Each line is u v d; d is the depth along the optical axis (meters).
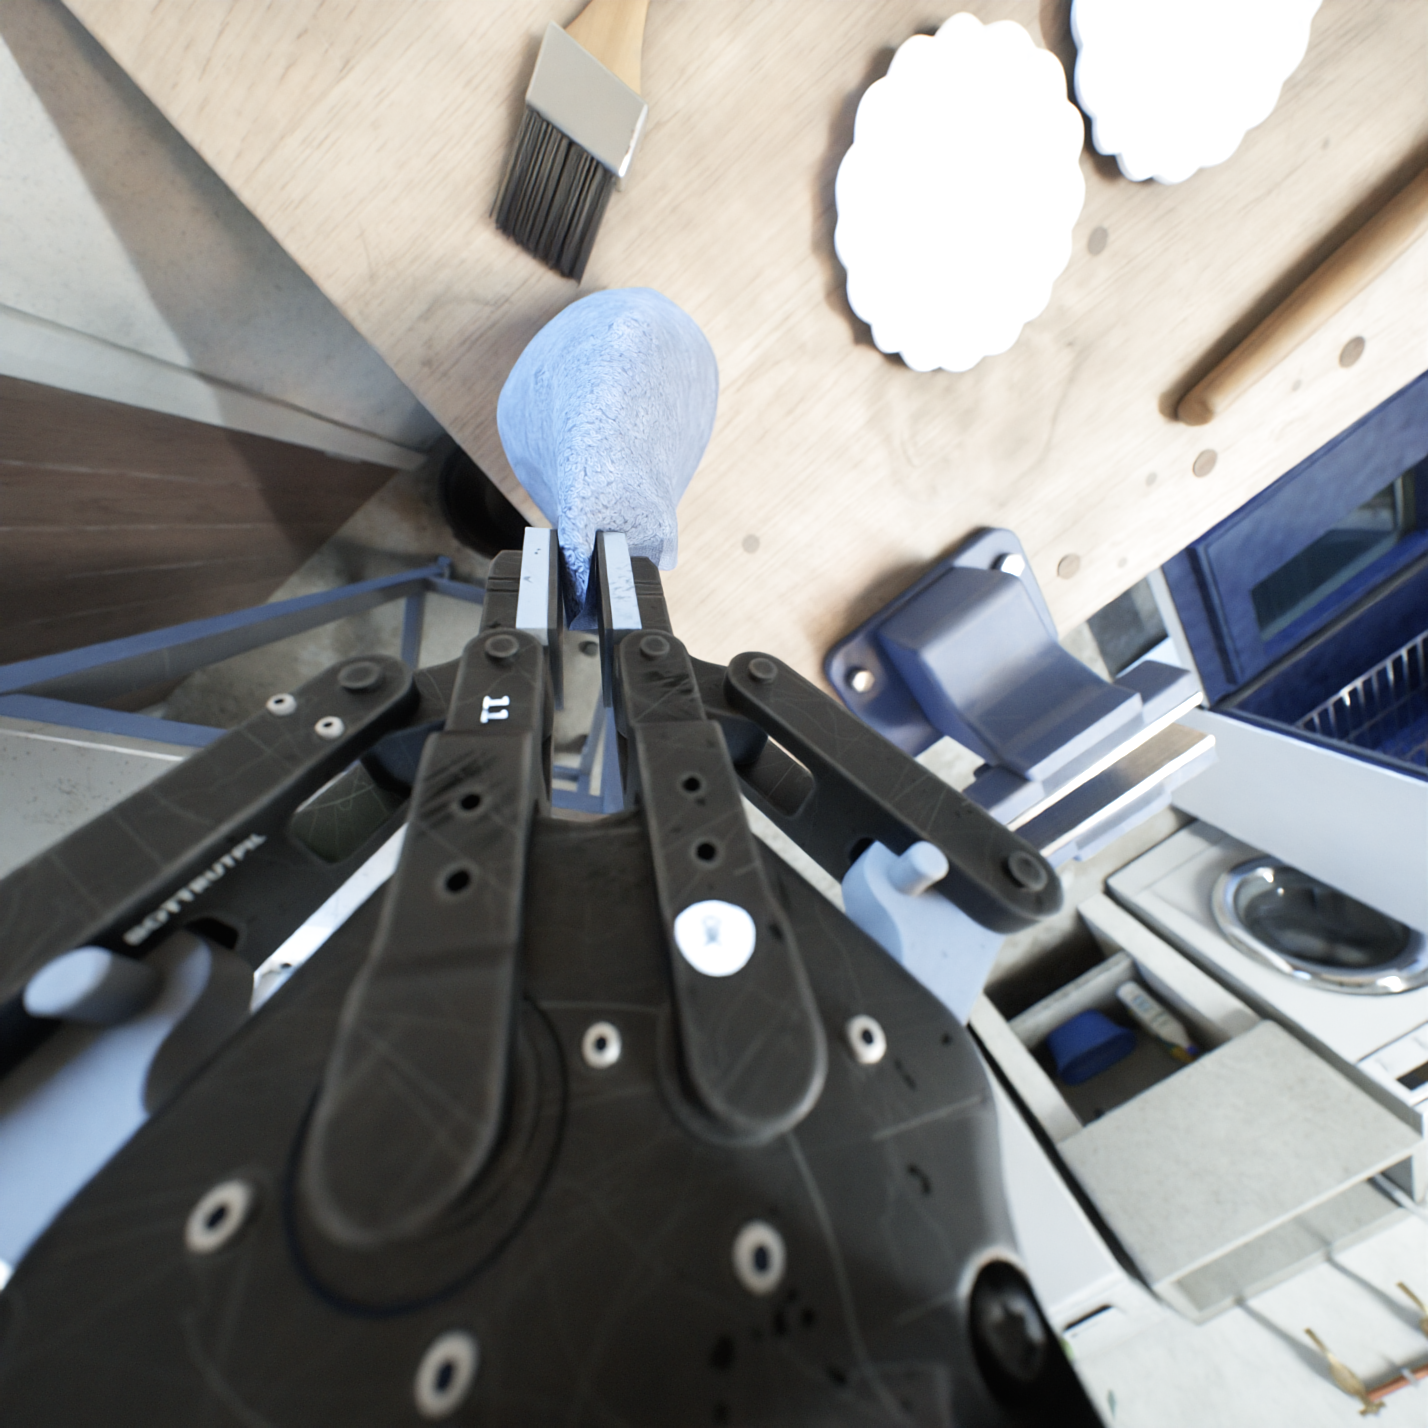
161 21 0.201
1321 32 0.268
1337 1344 1.311
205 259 0.392
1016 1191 1.464
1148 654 1.496
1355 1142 1.184
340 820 0.072
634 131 0.228
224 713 1.144
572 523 0.099
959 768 1.587
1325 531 1.078
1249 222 0.299
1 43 0.240
